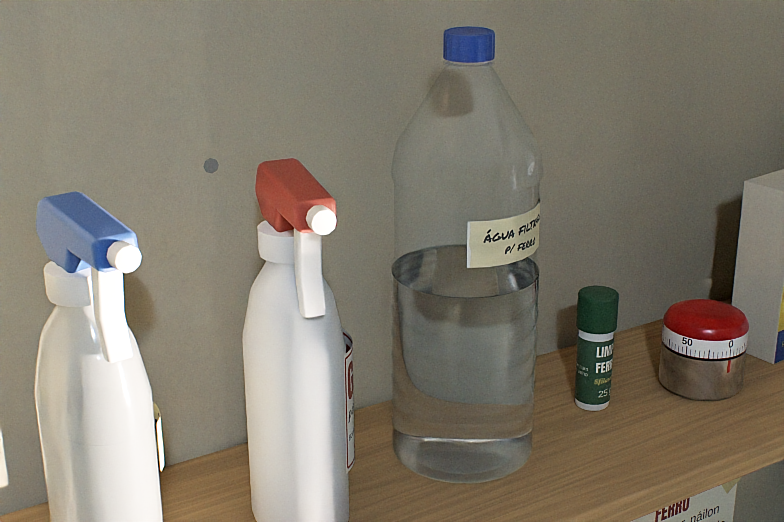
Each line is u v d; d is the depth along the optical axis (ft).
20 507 2.514
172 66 2.392
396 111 2.711
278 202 2.139
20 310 2.381
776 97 3.388
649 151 3.183
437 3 2.682
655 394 2.954
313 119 2.602
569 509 2.481
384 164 2.737
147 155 2.421
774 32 3.300
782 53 3.344
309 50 2.546
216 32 2.420
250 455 2.390
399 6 2.631
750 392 2.961
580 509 2.481
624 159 3.143
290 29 2.507
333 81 2.600
